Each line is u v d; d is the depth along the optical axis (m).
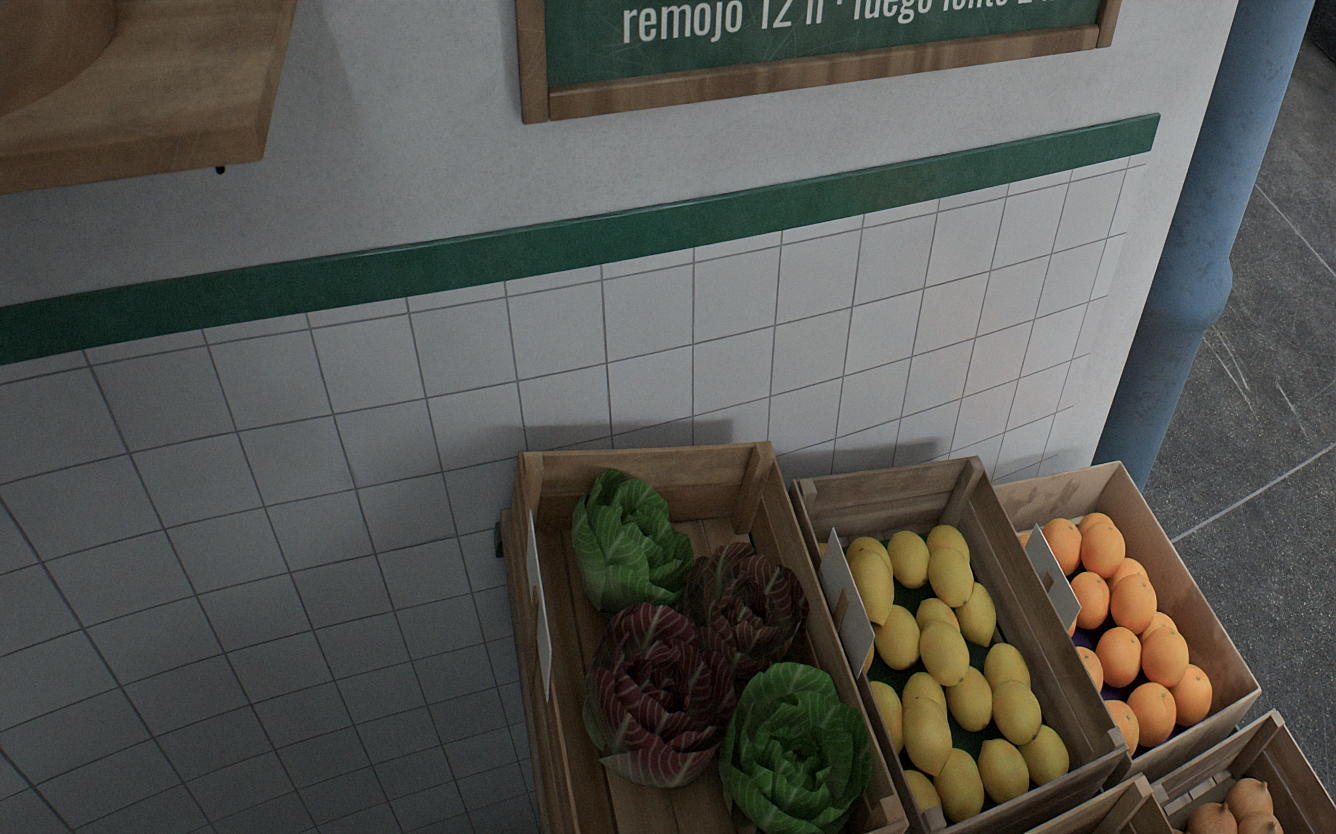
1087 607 1.264
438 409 0.836
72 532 0.678
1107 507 1.476
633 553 0.821
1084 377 1.410
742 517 1.015
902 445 1.243
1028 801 0.864
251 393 0.718
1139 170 1.232
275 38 0.517
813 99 0.914
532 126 0.770
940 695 0.986
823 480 1.091
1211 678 1.254
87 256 0.597
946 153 1.038
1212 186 1.322
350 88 0.667
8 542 0.653
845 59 0.890
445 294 0.788
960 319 1.180
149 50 0.473
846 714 0.812
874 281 1.068
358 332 0.754
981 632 1.104
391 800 1.062
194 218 0.633
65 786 0.789
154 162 0.431
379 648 0.930
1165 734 1.139
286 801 0.963
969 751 0.994
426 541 0.899
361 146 0.692
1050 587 1.153
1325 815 1.063
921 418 1.236
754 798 0.691
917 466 1.180
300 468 0.777
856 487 1.131
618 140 0.821
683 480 0.968
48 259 0.583
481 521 0.927
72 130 0.411
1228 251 1.402
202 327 0.666
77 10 0.438
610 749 0.730
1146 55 1.141
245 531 0.772
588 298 0.874
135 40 0.476
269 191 0.661
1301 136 3.883
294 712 0.906
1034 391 1.347
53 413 0.627
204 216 0.638
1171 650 1.192
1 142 0.393
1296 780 1.110
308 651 0.878
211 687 0.829
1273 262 3.172
